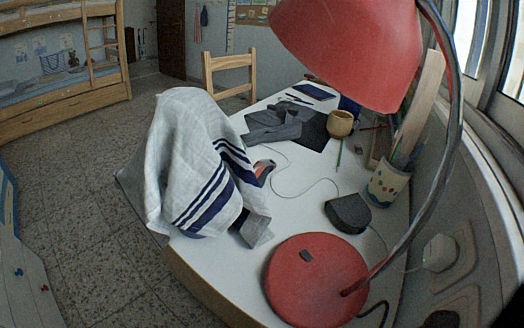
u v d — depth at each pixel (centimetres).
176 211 17.3
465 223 10.9
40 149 134.1
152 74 370.4
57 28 199.4
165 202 17.3
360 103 9.8
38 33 178.1
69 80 178.2
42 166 116.1
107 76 213.8
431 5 6.9
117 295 54.7
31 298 24.0
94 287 54.2
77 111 193.5
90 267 62.8
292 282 18.7
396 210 29.5
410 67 8.7
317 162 44.9
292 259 21.9
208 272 21.6
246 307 17.1
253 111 69.2
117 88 229.5
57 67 197.6
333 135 54.2
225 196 18.8
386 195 29.2
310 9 9.8
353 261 20.3
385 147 48.3
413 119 31.4
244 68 257.5
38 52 187.5
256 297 18.4
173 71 347.1
